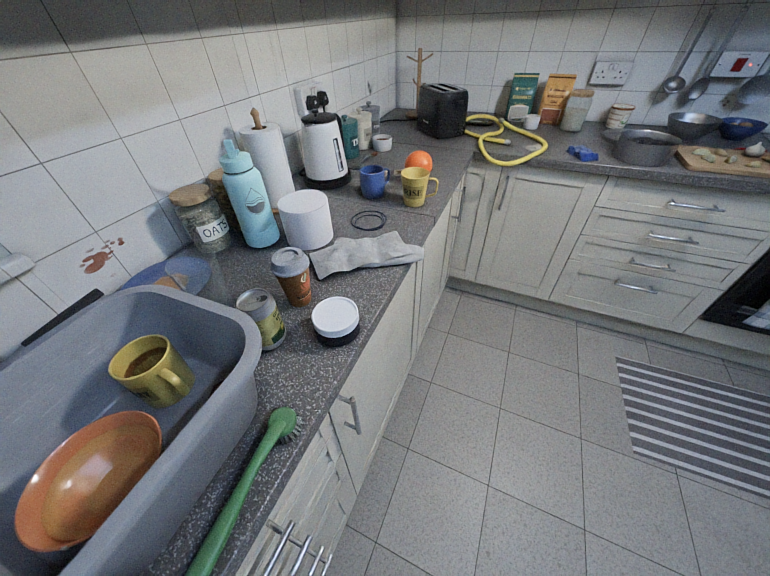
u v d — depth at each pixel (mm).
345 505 906
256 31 887
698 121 1326
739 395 1381
